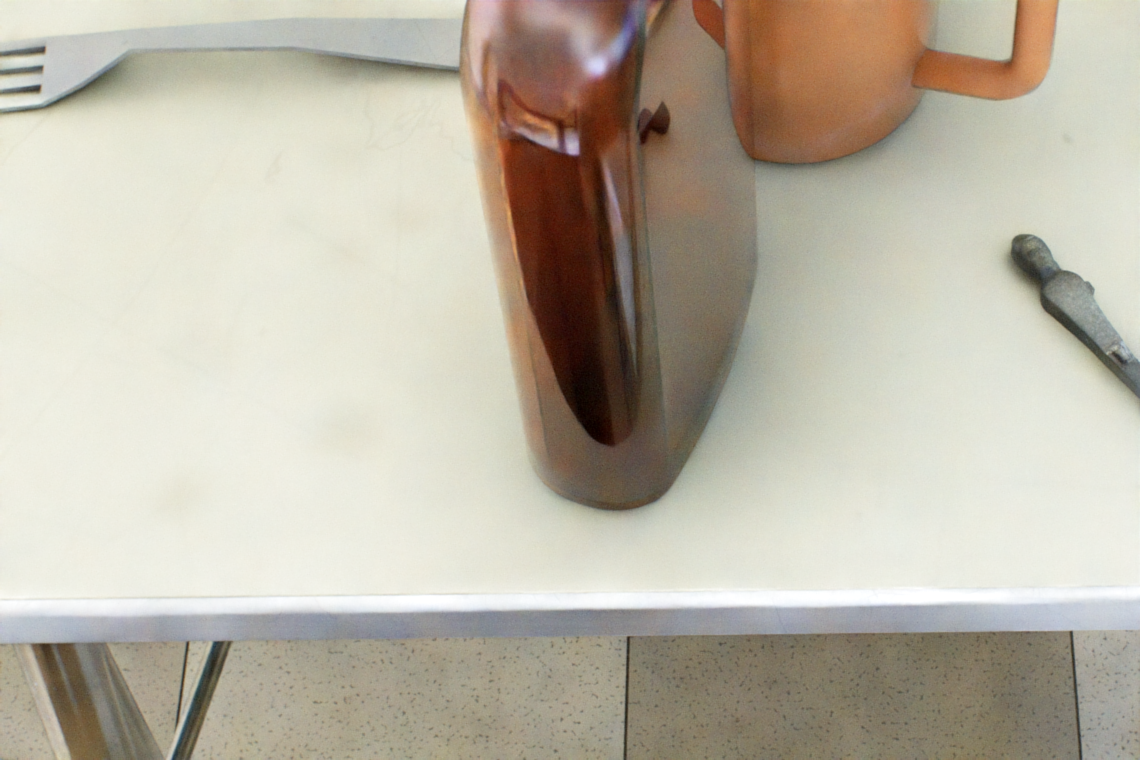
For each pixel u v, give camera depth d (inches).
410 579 25.52
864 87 27.24
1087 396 26.52
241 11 29.59
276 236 27.84
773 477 26.07
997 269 27.41
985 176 28.09
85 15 29.60
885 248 27.59
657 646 58.16
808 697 57.40
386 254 27.68
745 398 26.59
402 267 27.58
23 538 25.86
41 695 32.05
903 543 25.63
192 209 28.06
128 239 27.86
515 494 26.02
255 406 26.66
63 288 27.52
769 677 57.68
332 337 27.11
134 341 27.13
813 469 26.11
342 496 26.05
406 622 25.67
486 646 58.25
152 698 57.71
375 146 28.48
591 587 25.43
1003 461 26.12
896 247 27.60
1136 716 56.99
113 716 33.09
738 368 26.80
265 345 27.07
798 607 25.45
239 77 29.06
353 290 27.43
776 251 27.60
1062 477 26.00
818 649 58.04
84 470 26.28
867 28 26.45
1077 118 28.50
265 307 27.33
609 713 57.28
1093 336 26.62
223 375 26.88
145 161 28.43
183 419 26.59
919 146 28.33
